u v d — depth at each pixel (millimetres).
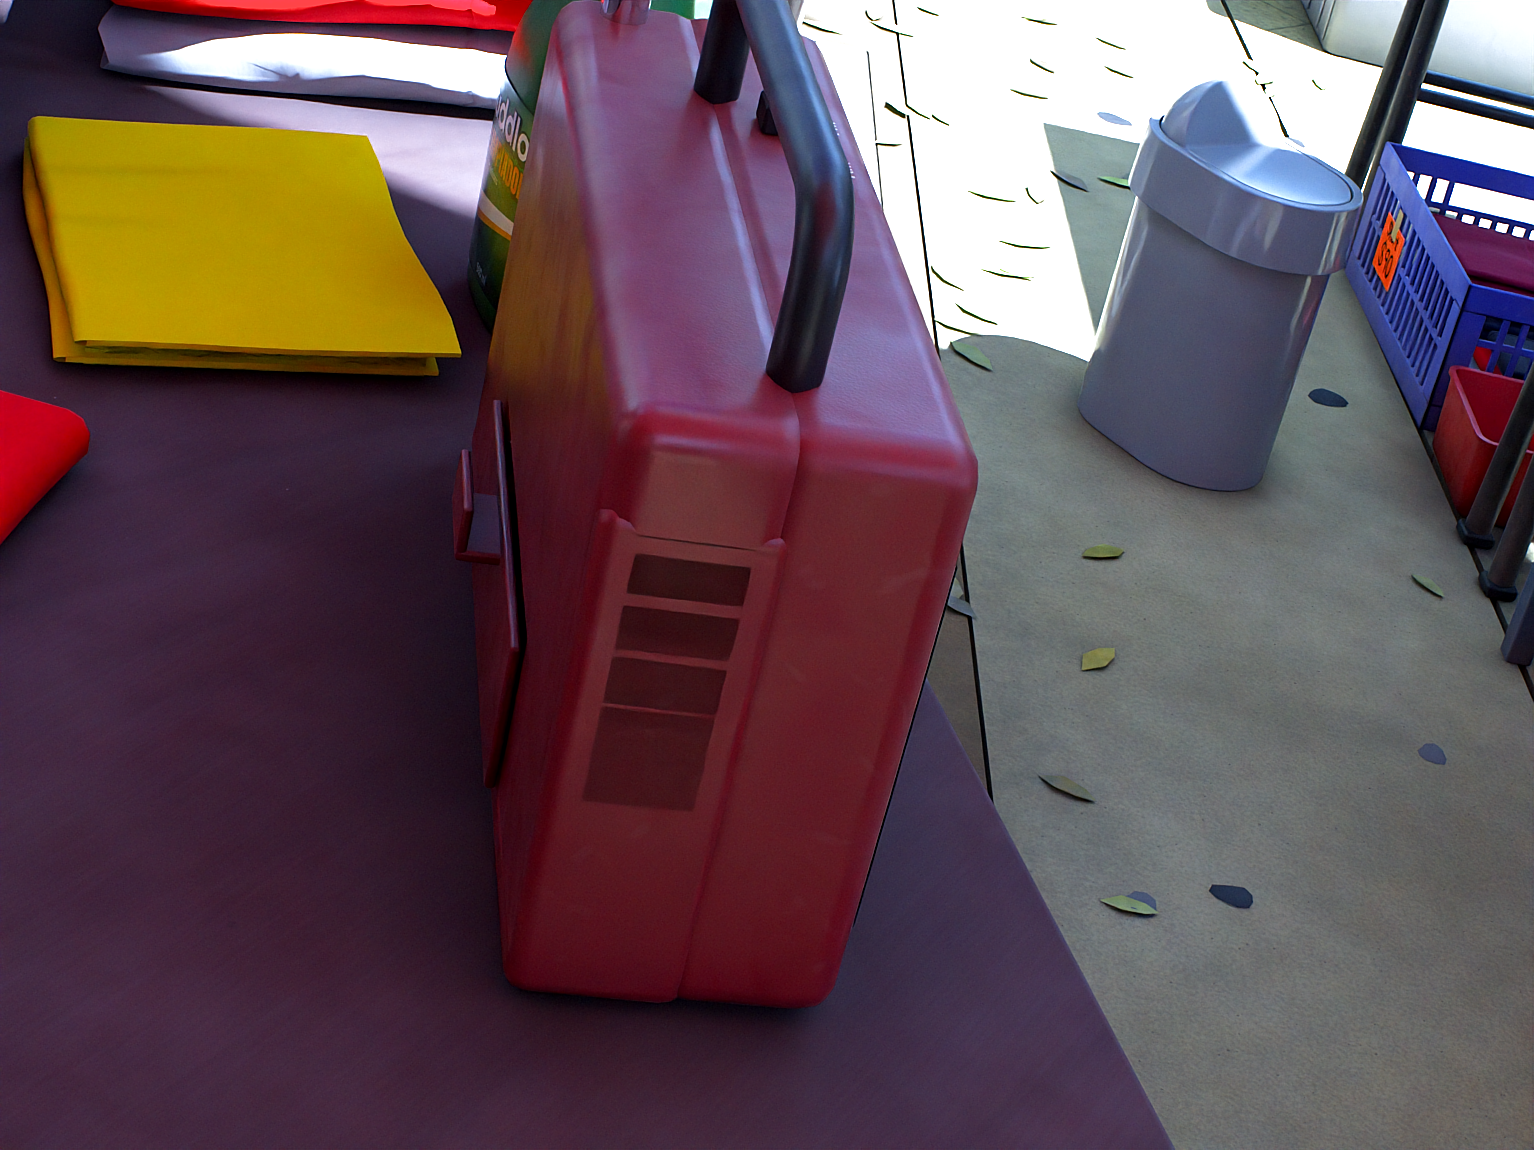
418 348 775
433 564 702
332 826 599
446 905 584
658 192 584
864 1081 564
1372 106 3205
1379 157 3146
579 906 549
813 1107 553
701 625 518
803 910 556
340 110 949
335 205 842
